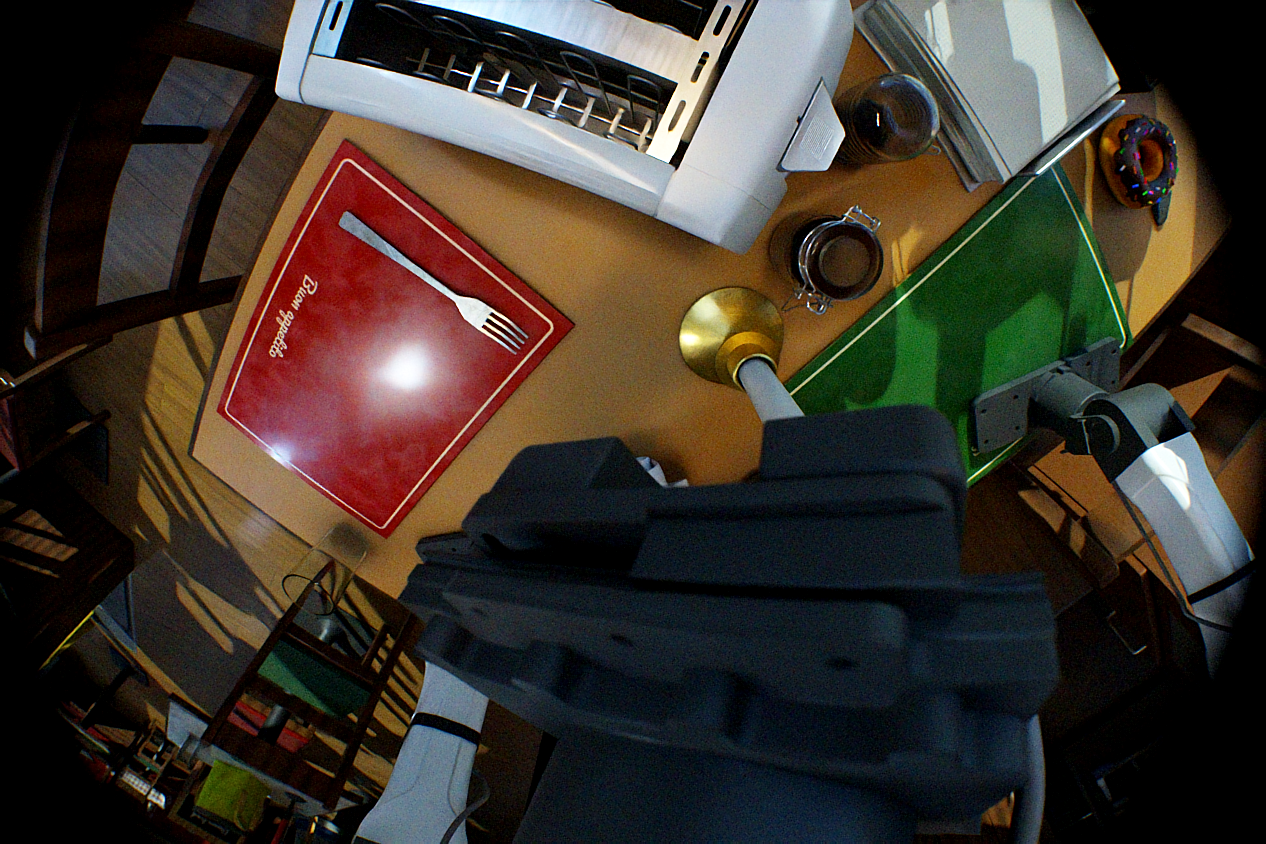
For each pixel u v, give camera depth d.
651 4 0.201
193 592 1.827
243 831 1.035
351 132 0.319
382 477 0.476
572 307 0.388
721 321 0.377
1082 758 2.817
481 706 0.300
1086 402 0.328
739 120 0.167
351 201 0.342
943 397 0.406
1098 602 1.635
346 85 0.160
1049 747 2.494
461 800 0.231
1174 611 0.508
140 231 1.011
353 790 3.004
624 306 0.387
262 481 0.496
